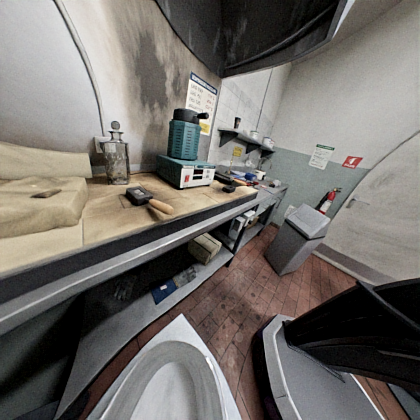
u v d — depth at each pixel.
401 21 1.085
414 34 1.061
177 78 0.640
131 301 0.639
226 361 0.618
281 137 1.864
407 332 0.319
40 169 0.372
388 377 0.421
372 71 1.144
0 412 0.368
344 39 1.217
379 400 0.681
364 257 1.301
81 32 0.396
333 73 1.271
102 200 0.360
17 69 0.363
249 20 0.572
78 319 0.608
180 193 0.534
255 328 0.796
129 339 0.492
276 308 0.953
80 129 0.464
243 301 0.988
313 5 0.487
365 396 0.526
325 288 1.190
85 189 0.338
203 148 1.085
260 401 0.549
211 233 1.417
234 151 1.438
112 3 0.418
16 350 0.385
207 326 0.772
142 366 0.241
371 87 1.151
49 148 0.431
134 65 0.489
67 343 0.521
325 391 0.493
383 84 1.120
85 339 0.473
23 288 0.171
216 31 0.635
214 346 0.670
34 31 0.363
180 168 0.508
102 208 0.324
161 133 0.759
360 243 1.300
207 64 0.702
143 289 0.725
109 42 0.429
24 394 0.402
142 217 0.332
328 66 1.287
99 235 0.238
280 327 0.640
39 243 0.188
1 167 0.337
